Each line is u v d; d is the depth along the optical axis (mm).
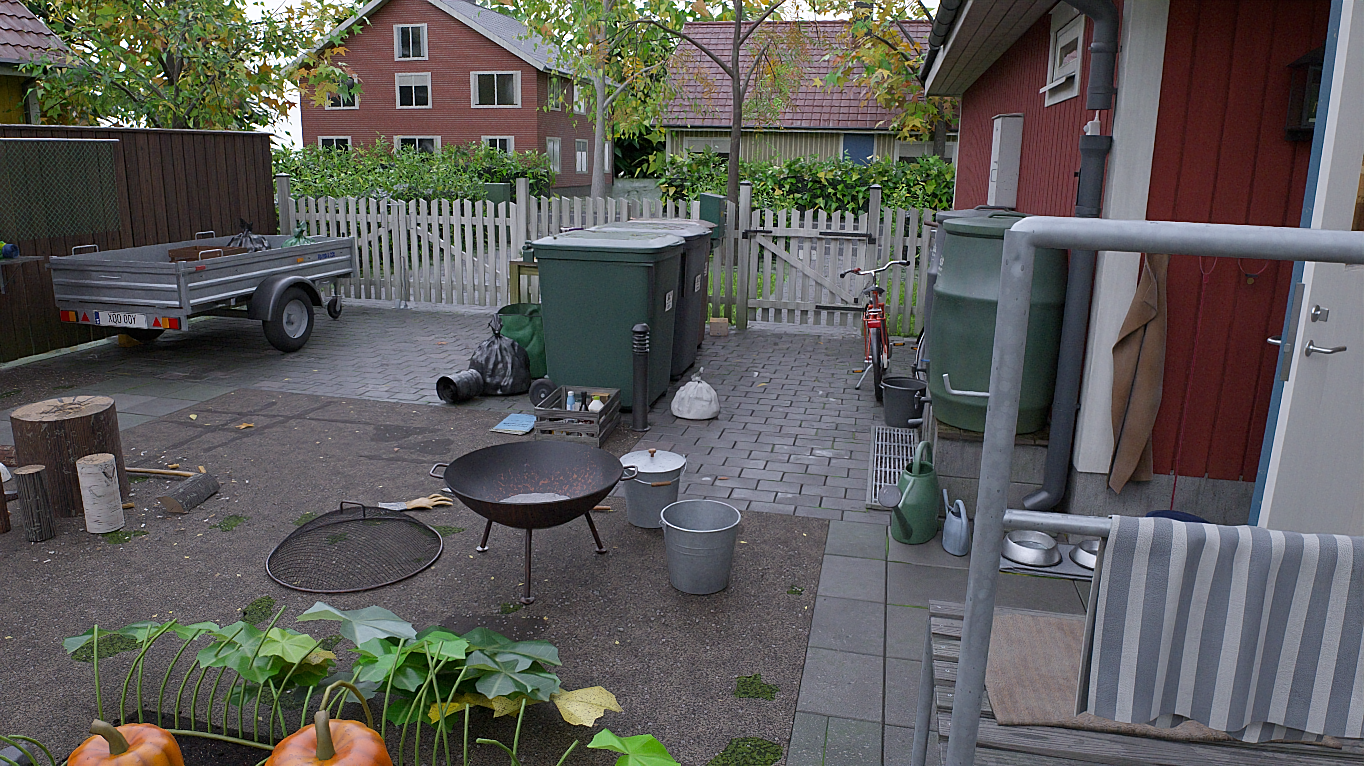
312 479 4087
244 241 7380
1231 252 1068
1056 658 1696
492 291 8490
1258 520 2589
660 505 3597
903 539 3504
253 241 7395
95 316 5965
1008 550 3324
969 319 3553
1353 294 2595
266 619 2831
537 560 3312
